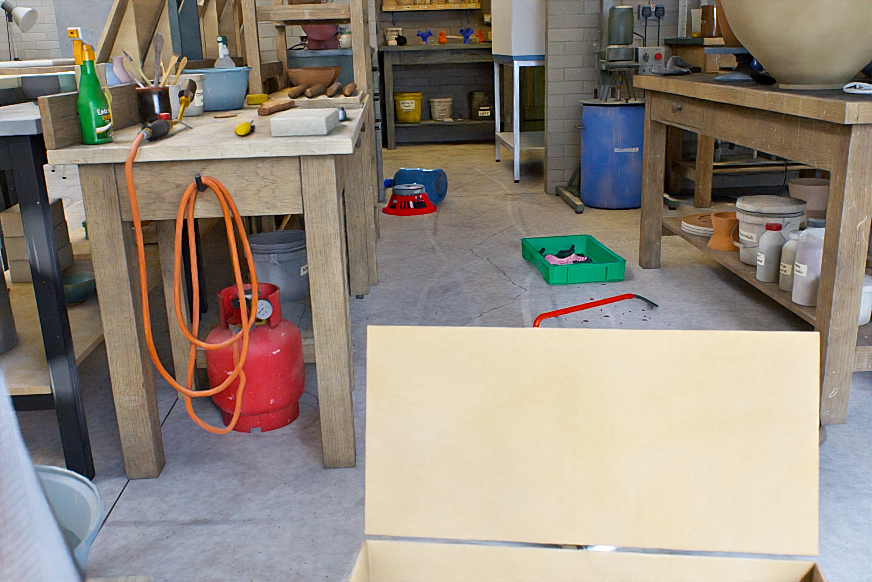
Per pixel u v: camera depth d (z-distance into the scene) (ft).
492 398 2.195
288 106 7.838
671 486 2.129
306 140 5.277
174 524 5.446
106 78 6.825
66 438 5.860
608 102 14.565
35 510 0.931
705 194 14.804
